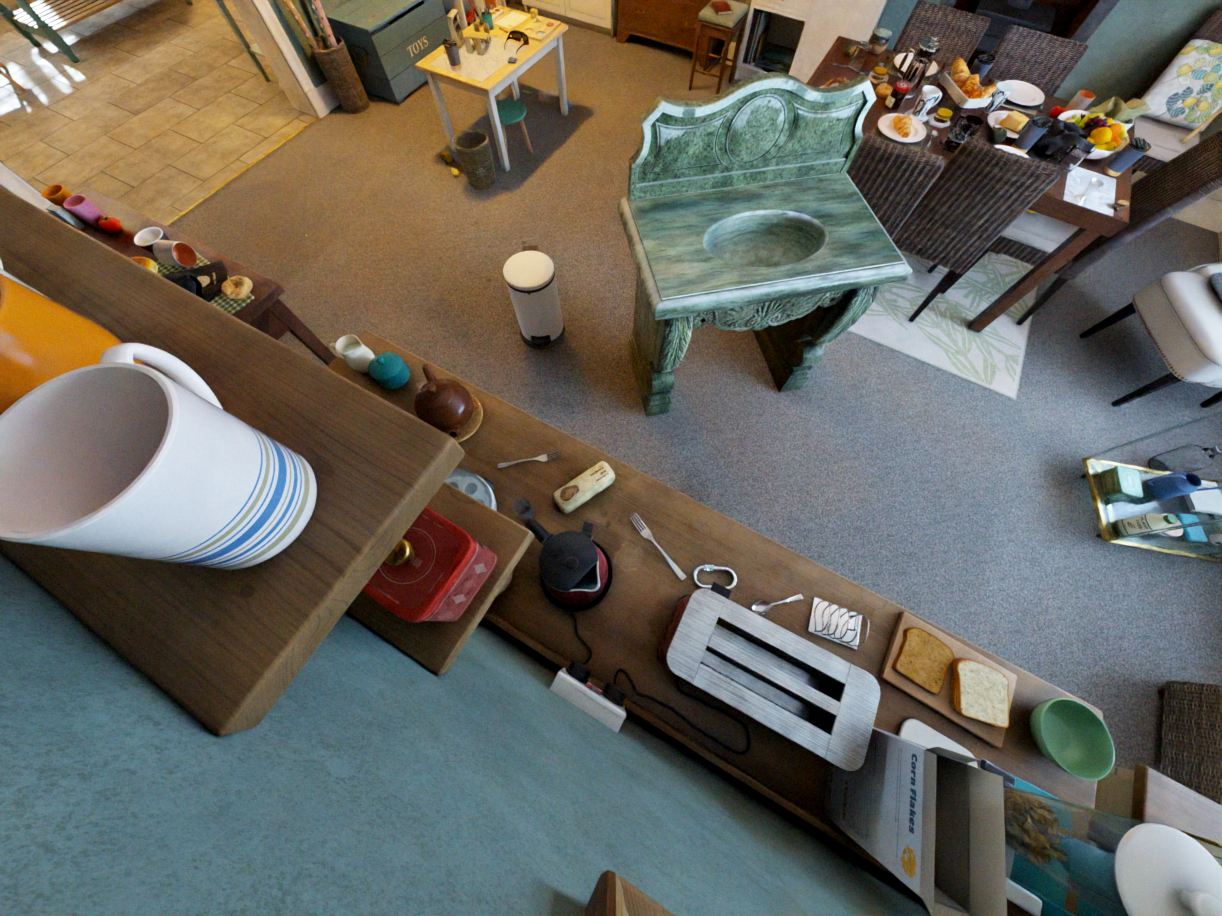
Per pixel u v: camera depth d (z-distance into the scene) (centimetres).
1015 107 201.2
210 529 18.7
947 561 190.1
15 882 11.2
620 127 317.0
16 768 13.8
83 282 31.2
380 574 40.0
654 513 105.0
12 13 342.3
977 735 85.5
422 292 250.3
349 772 23.4
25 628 19.6
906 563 189.6
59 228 33.5
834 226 153.6
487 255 262.8
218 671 21.0
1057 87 210.5
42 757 14.7
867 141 167.4
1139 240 275.0
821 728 73.6
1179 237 276.8
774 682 74.0
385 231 270.6
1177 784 83.4
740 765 84.4
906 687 88.6
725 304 143.1
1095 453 212.3
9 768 13.7
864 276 146.2
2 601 20.3
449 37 334.8
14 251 32.5
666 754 75.8
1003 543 193.6
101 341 22.9
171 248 131.7
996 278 258.9
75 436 18.5
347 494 24.8
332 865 17.4
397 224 273.3
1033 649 175.7
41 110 323.4
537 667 84.5
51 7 348.9
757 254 168.4
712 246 162.4
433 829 22.9
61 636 20.5
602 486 103.0
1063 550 192.5
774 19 337.7
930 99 187.2
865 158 171.4
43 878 11.6
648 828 39.7
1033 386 228.1
